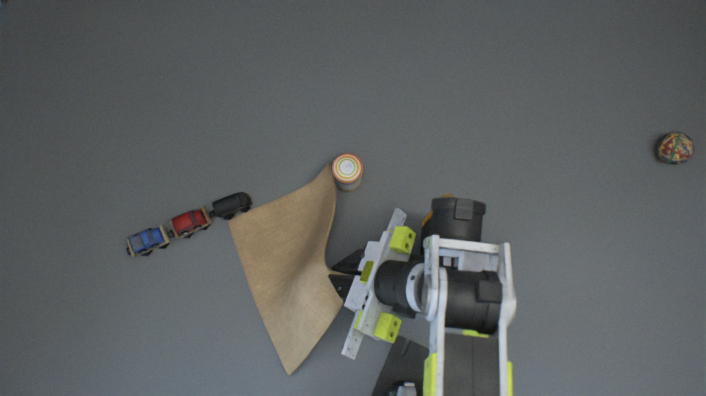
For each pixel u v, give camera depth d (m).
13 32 1.006
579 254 0.918
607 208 0.936
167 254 0.917
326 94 0.981
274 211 0.929
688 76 0.990
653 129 0.967
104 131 0.964
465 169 0.950
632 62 0.996
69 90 0.981
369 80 0.987
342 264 0.743
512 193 0.941
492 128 0.967
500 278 0.517
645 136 0.964
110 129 0.965
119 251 0.918
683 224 0.930
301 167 0.951
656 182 0.946
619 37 1.006
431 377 0.479
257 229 0.922
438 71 0.991
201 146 0.959
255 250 0.914
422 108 0.975
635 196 0.941
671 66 0.994
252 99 0.978
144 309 0.897
